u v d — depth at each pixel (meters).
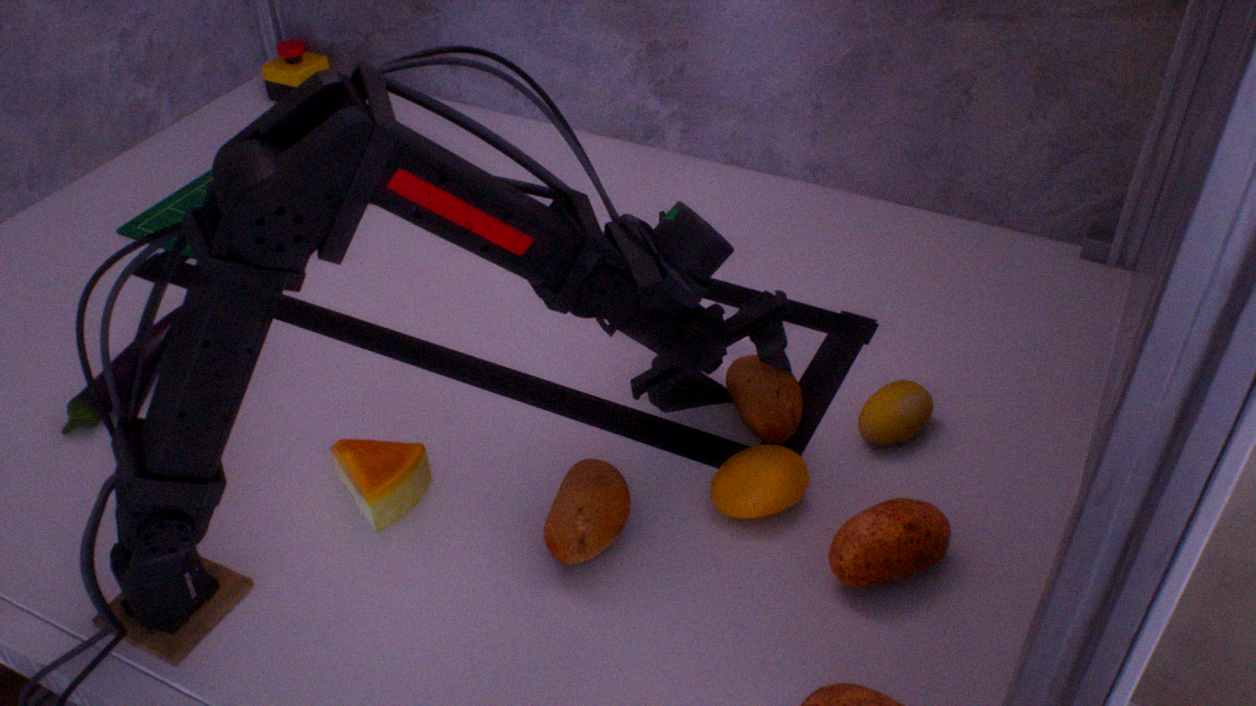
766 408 0.982
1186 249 0.268
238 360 0.740
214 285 0.701
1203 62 1.060
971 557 0.904
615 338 1.138
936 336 1.134
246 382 0.754
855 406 1.051
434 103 0.765
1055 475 0.976
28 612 0.879
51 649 0.848
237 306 0.715
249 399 1.071
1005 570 0.893
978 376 1.083
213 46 1.557
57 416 1.055
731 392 1.022
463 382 1.086
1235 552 1.456
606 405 1.057
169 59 1.494
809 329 1.146
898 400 0.988
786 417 0.980
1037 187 1.244
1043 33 1.141
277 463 1.001
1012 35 1.157
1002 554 0.906
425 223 0.742
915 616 0.859
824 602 0.870
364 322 1.165
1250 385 0.282
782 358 0.959
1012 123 1.214
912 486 0.968
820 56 1.272
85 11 1.357
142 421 0.814
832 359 1.106
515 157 0.820
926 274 1.221
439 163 0.723
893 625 0.852
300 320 1.169
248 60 1.626
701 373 1.027
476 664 0.830
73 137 1.392
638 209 1.336
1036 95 1.183
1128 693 0.367
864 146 1.314
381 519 0.927
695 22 1.320
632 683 0.815
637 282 0.844
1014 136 1.221
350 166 0.675
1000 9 1.147
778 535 0.926
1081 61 1.140
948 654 0.831
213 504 0.796
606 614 0.864
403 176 0.714
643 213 1.328
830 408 1.049
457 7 1.470
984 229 1.291
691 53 1.348
